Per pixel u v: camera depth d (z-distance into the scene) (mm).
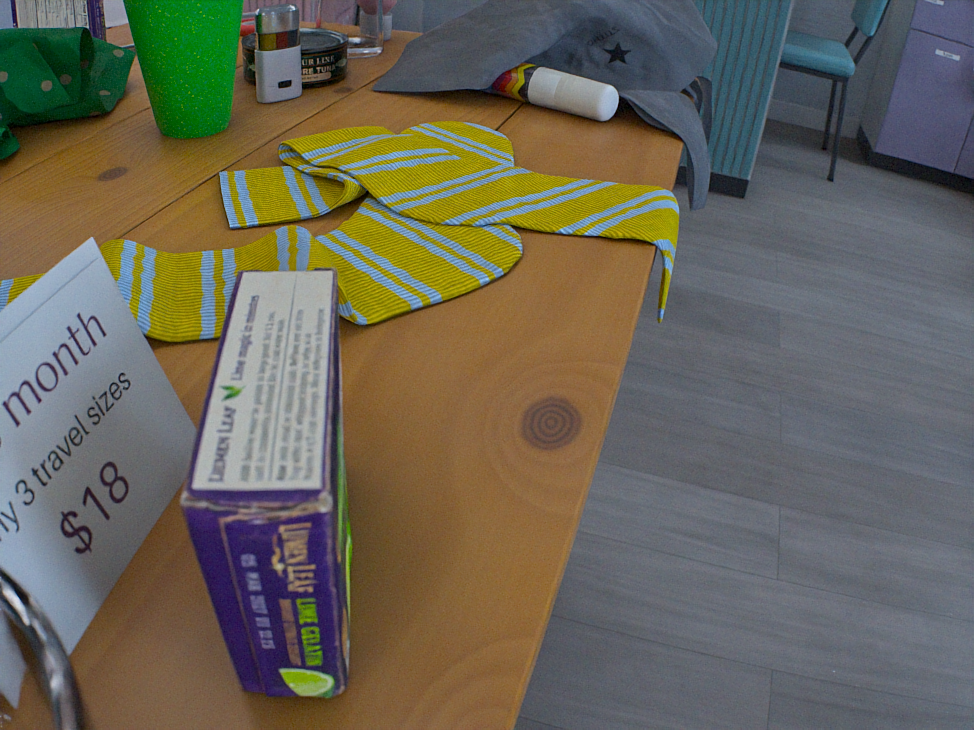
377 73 613
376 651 190
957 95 2558
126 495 206
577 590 1139
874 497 1337
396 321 313
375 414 265
